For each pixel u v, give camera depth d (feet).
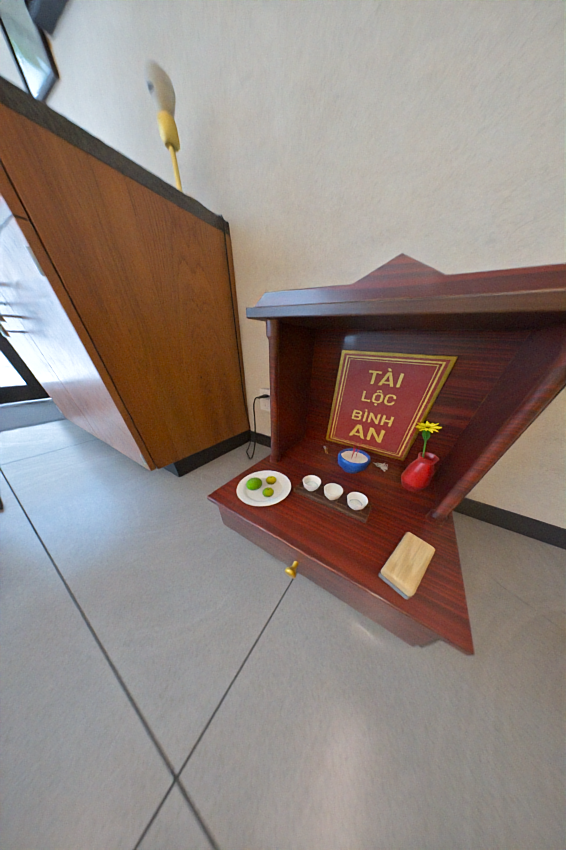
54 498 2.052
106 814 0.709
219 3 1.273
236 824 0.703
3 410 4.206
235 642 1.128
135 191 1.320
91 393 1.835
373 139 1.223
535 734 0.896
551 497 1.642
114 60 1.726
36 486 2.200
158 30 1.485
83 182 1.142
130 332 1.557
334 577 1.153
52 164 1.045
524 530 1.853
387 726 0.899
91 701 0.926
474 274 0.745
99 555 1.541
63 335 1.470
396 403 1.829
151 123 1.818
